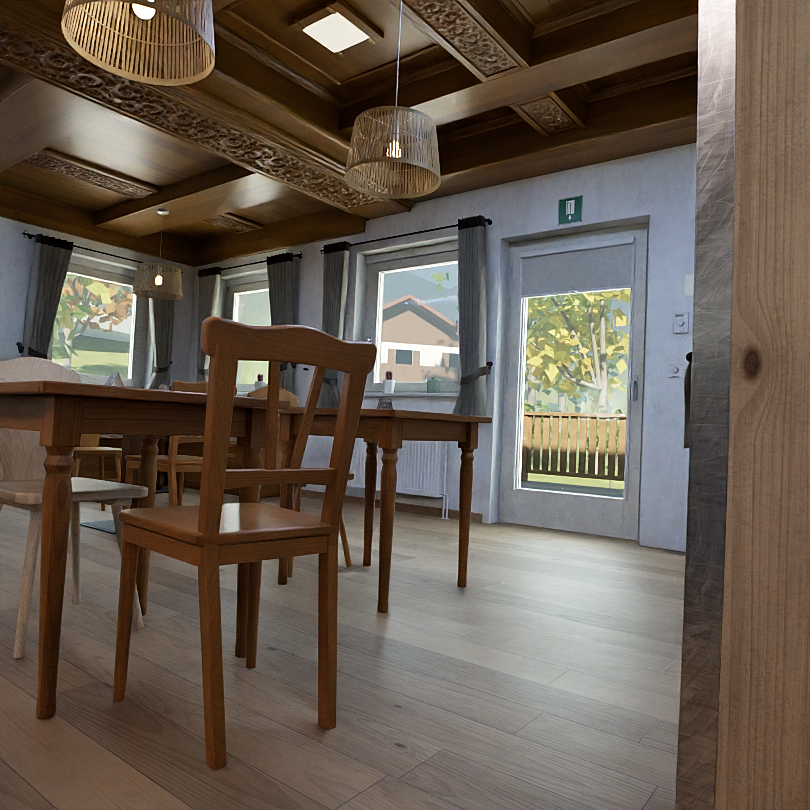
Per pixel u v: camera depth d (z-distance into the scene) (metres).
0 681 1.573
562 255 4.609
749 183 0.625
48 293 5.858
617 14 3.190
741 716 0.603
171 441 3.407
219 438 1.249
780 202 0.607
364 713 1.508
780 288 0.604
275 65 3.877
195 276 7.188
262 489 5.700
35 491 1.796
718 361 0.633
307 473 1.416
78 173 5.164
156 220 5.997
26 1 2.896
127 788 1.149
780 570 0.591
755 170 0.622
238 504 1.735
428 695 1.628
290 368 6.053
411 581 2.845
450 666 1.837
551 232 4.611
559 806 1.158
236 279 6.903
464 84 3.740
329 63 3.882
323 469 1.447
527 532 4.408
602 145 4.097
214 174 5.070
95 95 3.598
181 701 1.522
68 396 1.411
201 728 1.393
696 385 0.644
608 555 3.676
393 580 2.849
